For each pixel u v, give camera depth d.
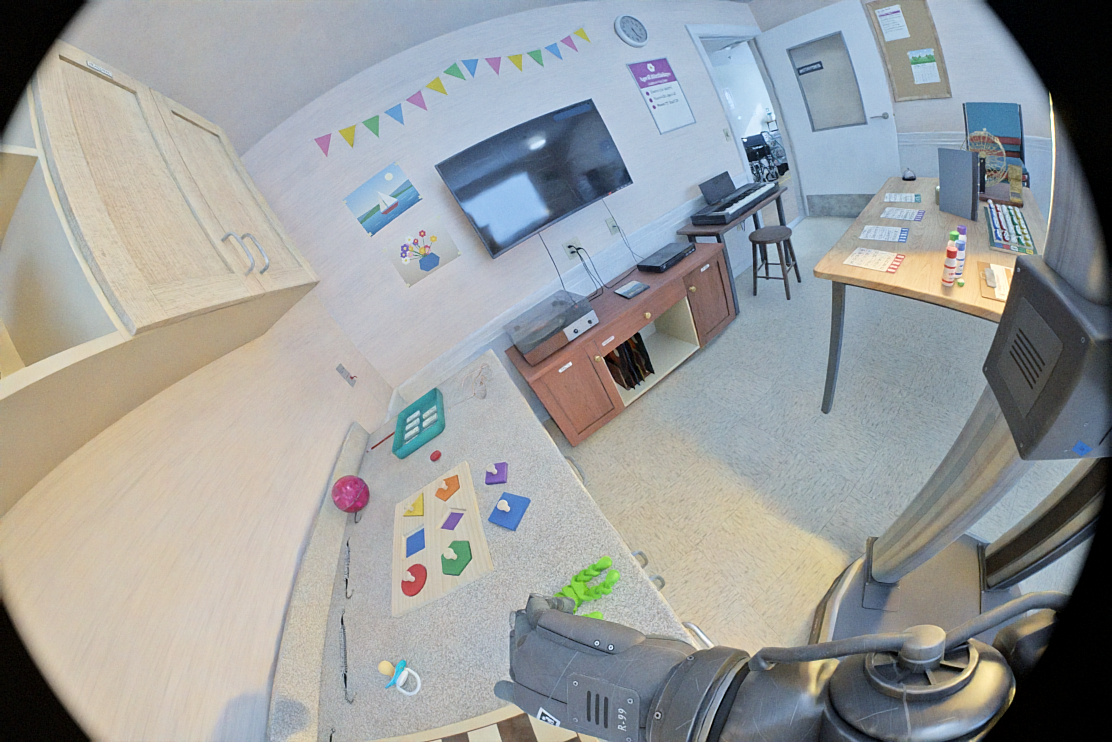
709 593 0.761
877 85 0.856
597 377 1.491
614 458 1.486
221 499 0.371
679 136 1.597
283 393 0.737
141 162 0.187
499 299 1.652
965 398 0.512
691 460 1.233
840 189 1.783
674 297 1.470
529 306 1.716
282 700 0.189
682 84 1.445
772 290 1.797
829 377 0.872
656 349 1.880
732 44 2.291
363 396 1.237
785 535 0.756
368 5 0.562
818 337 1.274
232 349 0.586
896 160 1.125
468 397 0.831
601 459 1.525
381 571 0.438
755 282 1.801
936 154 0.807
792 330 1.429
